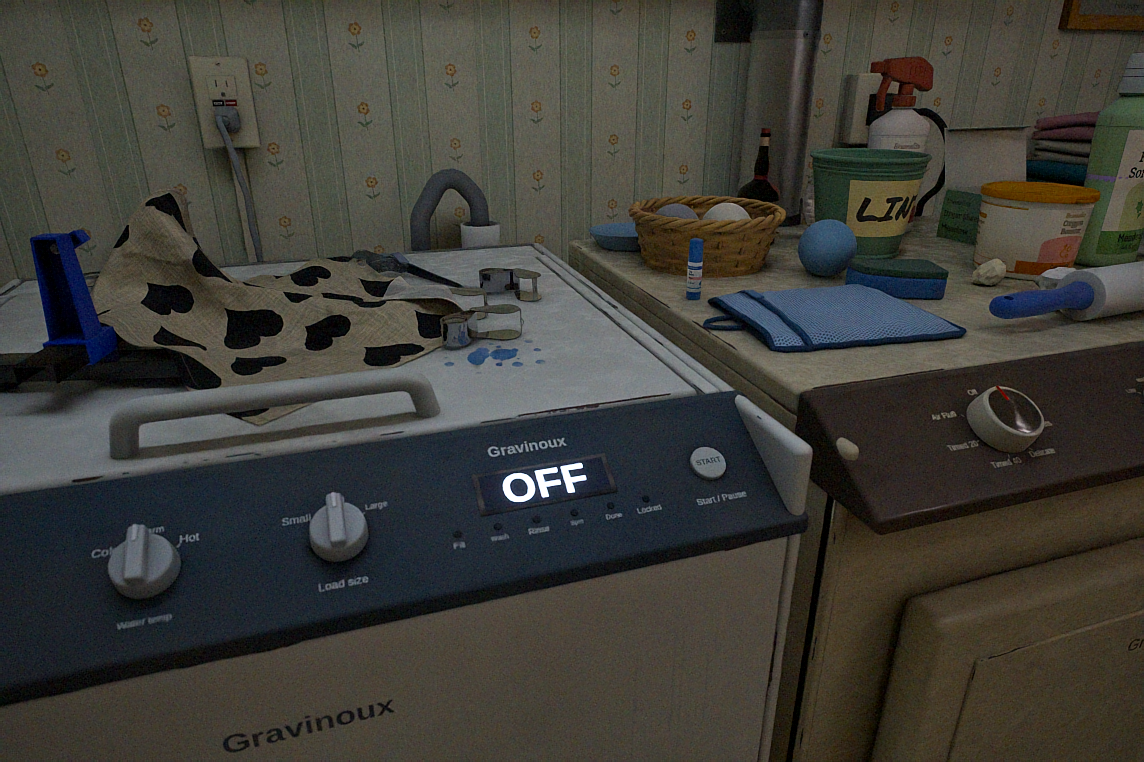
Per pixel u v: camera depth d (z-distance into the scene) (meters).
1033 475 0.549
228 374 0.587
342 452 0.479
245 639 0.399
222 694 0.407
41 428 0.508
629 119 1.171
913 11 1.261
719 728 0.560
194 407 0.462
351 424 0.513
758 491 0.512
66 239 0.536
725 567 0.497
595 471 0.499
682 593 0.493
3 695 0.366
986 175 1.130
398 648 0.434
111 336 0.580
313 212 1.071
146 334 0.607
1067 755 0.714
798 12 1.065
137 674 0.386
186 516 0.434
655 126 1.190
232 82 0.948
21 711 0.373
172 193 0.708
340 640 0.419
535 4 1.063
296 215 1.065
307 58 0.996
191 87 0.965
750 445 0.536
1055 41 1.379
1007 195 0.864
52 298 0.549
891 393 0.579
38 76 0.910
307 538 0.438
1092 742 0.721
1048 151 1.319
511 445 0.503
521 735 0.494
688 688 0.531
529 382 0.584
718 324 0.728
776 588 0.521
